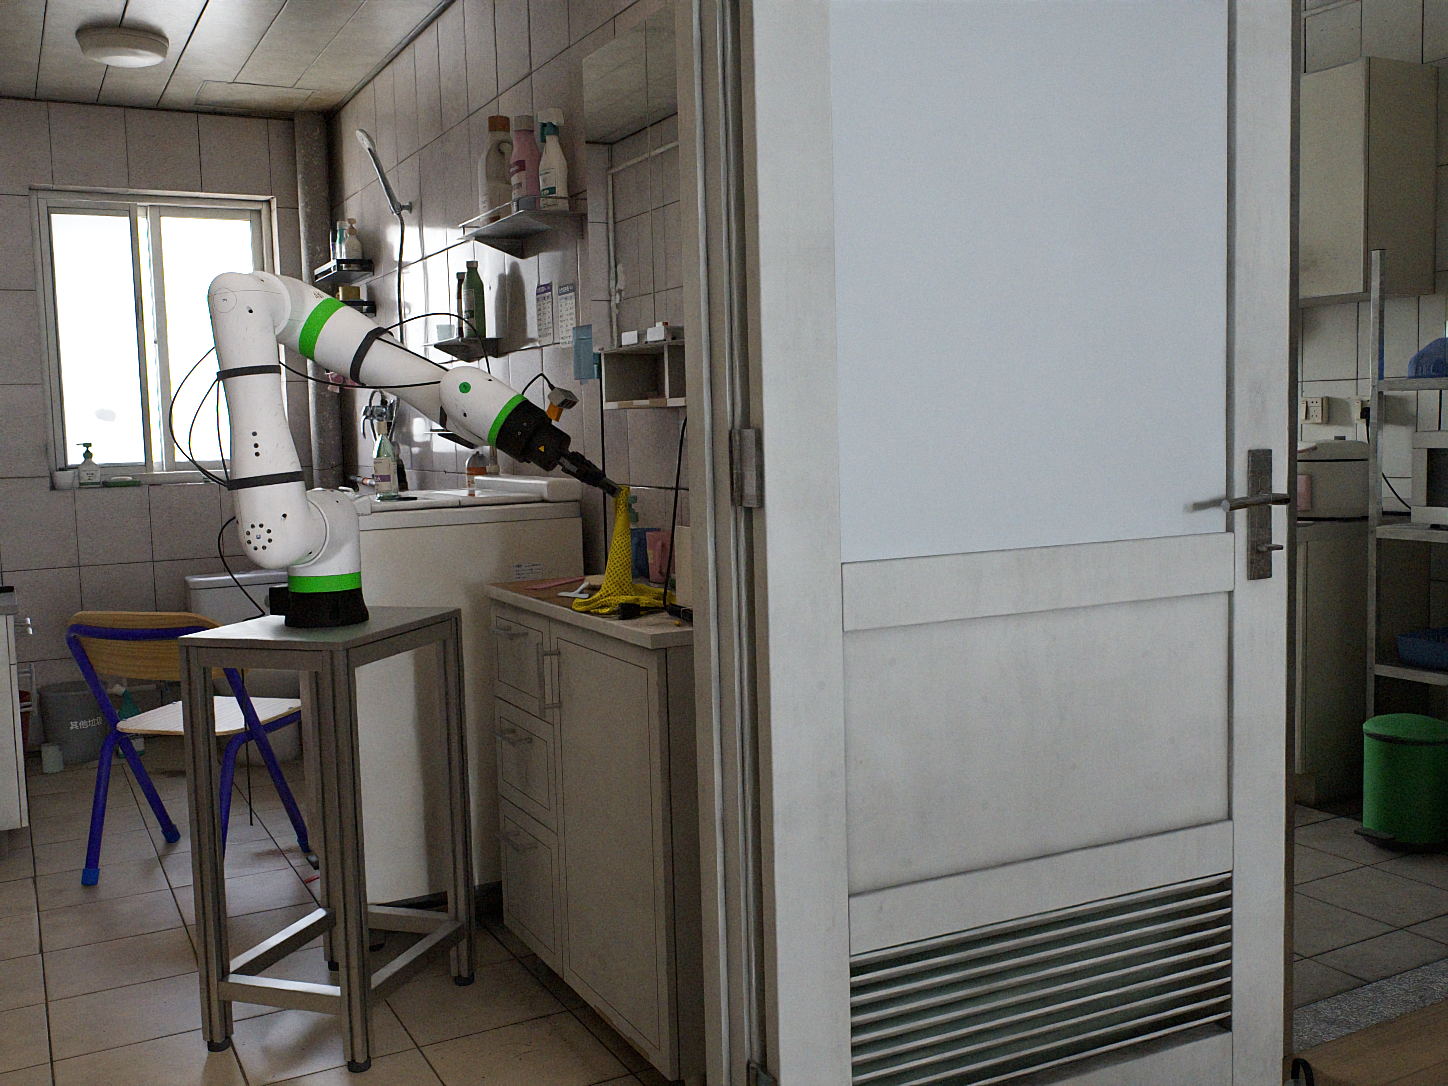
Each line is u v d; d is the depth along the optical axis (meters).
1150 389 2.000
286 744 4.693
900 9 1.778
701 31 1.771
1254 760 2.115
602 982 2.369
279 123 5.215
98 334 5.071
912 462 1.831
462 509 2.956
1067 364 1.932
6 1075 2.442
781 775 1.755
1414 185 3.887
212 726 2.482
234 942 3.049
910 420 1.826
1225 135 2.031
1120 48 1.936
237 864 3.600
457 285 3.726
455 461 4.095
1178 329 2.016
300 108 5.073
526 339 3.488
